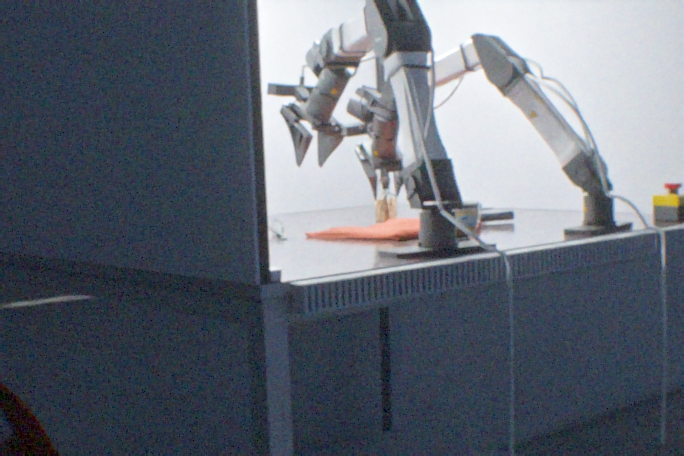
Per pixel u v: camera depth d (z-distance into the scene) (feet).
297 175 9.850
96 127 6.224
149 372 9.385
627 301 13.559
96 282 6.516
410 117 6.078
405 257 5.950
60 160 6.619
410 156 6.154
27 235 7.099
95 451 9.102
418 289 5.669
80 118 6.366
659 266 13.973
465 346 11.748
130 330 9.249
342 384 10.716
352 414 10.820
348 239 7.175
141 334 9.316
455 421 11.730
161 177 5.725
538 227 7.444
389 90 7.703
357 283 5.409
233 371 9.920
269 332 5.264
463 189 9.706
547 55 8.796
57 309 8.821
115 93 6.018
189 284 5.654
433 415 11.516
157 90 5.674
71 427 8.953
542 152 8.959
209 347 9.747
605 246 6.629
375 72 10.331
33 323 8.696
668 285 14.137
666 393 14.277
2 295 8.518
